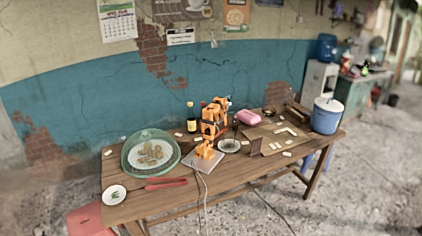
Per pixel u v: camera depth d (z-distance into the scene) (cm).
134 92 169.8
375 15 259.4
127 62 153.9
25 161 147.0
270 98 244.4
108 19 129.8
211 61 186.6
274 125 129.8
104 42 137.5
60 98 140.9
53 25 111.6
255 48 199.0
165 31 154.7
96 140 174.9
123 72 156.6
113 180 90.4
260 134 121.2
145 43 152.9
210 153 103.7
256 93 230.5
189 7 151.7
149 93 176.6
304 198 159.9
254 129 126.2
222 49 184.7
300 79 251.2
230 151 107.1
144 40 151.2
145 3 135.7
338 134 119.8
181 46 167.0
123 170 96.8
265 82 227.9
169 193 84.6
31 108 131.0
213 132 100.6
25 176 152.9
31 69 117.9
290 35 208.9
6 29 92.3
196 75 187.7
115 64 150.2
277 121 136.1
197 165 98.3
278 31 199.7
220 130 123.6
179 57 171.5
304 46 225.4
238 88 216.1
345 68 225.5
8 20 90.1
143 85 170.3
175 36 160.3
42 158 155.3
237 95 220.3
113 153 108.8
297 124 132.1
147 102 180.1
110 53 144.2
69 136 160.0
